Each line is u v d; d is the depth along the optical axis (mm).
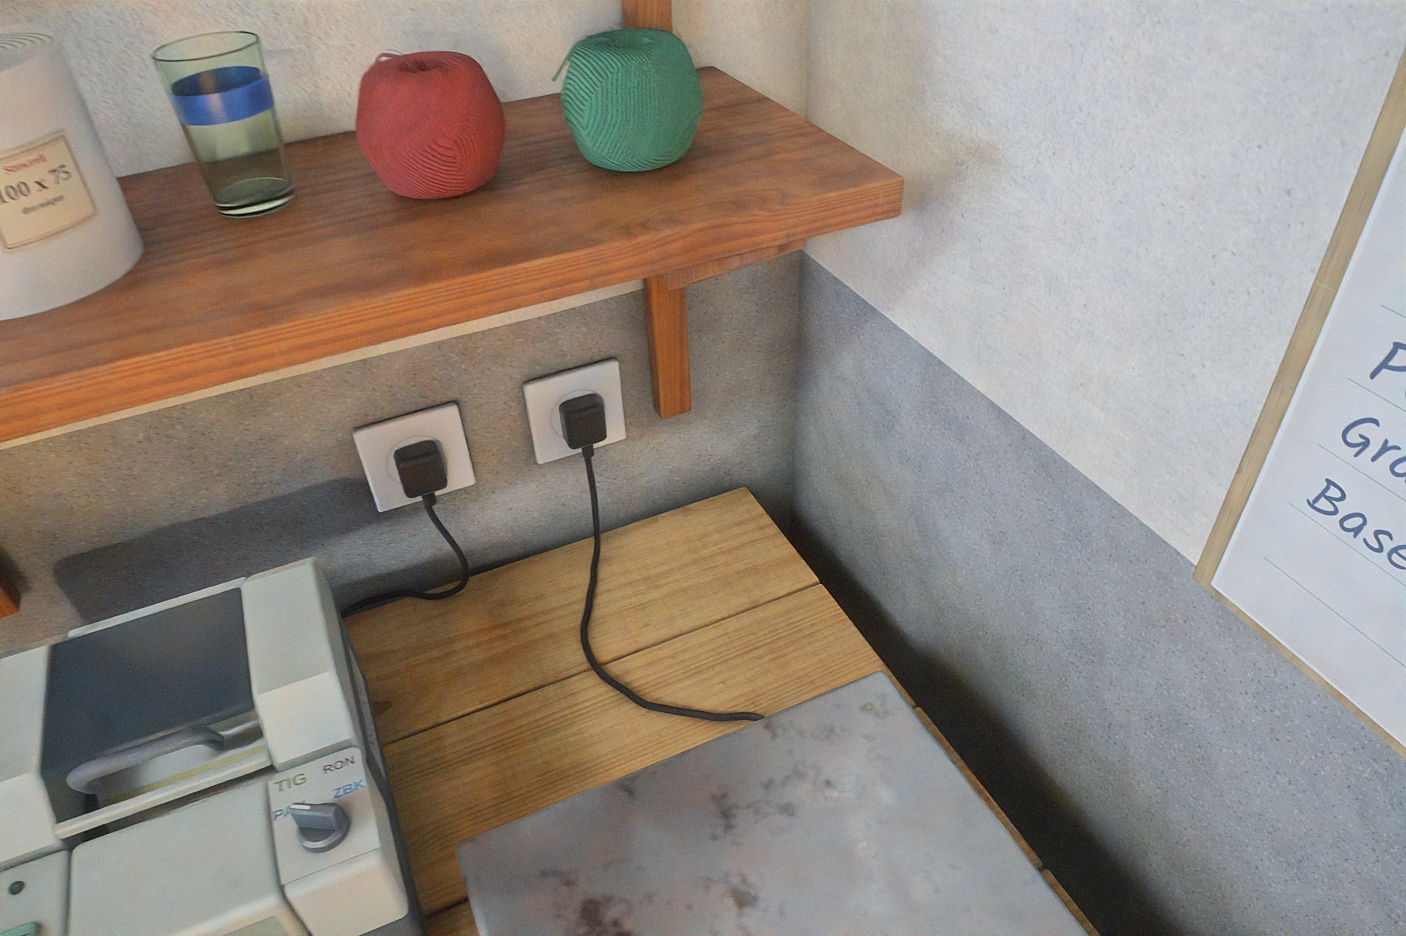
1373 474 343
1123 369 514
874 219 516
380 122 469
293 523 761
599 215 482
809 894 537
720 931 522
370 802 533
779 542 877
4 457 631
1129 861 636
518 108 622
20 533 666
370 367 712
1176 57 424
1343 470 354
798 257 826
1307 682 458
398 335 436
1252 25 385
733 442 921
